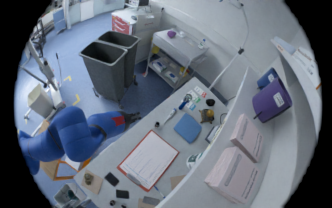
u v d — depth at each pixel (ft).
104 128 0.738
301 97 0.856
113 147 1.873
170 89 6.629
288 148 0.730
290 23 1.287
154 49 5.546
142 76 6.553
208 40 4.504
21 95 2.825
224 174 0.613
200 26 4.120
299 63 0.322
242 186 0.582
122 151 1.890
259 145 0.919
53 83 3.432
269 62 3.022
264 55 3.048
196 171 0.747
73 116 0.480
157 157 2.002
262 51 3.026
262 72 3.497
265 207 0.421
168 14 4.843
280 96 0.866
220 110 2.981
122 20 4.097
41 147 0.348
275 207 0.302
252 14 2.384
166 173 1.901
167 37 4.263
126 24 4.067
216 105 3.023
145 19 4.016
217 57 4.730
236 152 0.716
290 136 0.807
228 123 1.041
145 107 5.687
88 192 1.260
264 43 2.768
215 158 0.833
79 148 0.449
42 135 0.387
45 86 3.002
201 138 2.437
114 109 5.182
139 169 1.804
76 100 4.723
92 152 0.526
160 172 1.873
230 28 3.449
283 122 1.118
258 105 1.214
